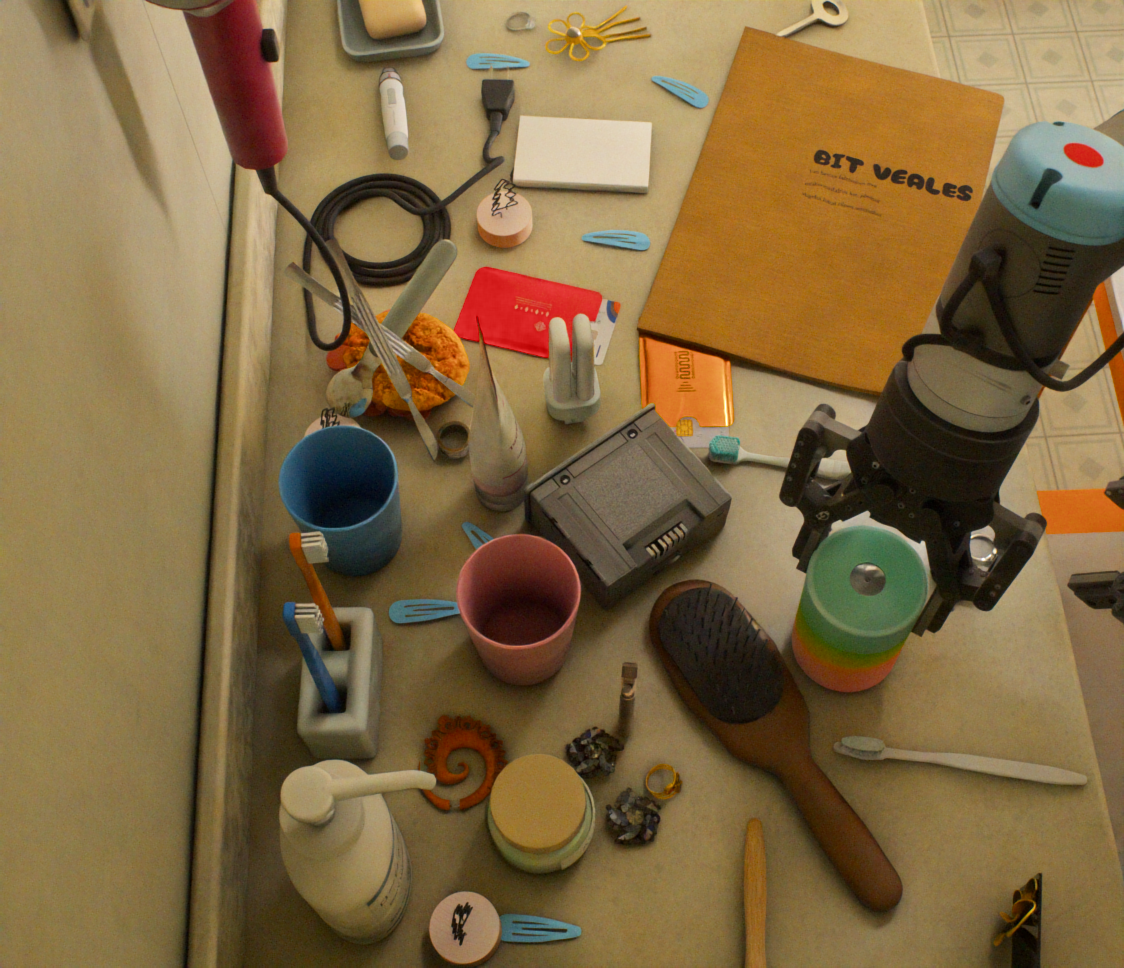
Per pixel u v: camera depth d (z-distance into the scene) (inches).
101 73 27.13
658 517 35.08
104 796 24.98
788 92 43.36
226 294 37.29
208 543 33.81
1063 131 24.44
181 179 33.05
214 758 31.18
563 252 40.89
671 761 34.12
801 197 41.52
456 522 37.03
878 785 33.83
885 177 41.87
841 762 34.09
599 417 38.42
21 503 21.81
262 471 37.21
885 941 32.19
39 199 23.32
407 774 26.46
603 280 40.45
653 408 36.46
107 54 27.59
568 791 31.62
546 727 34.52
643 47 44.45
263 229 39.15
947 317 24.66
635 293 40.24
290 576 36.36
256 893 32.75
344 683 32.74
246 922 32.45
